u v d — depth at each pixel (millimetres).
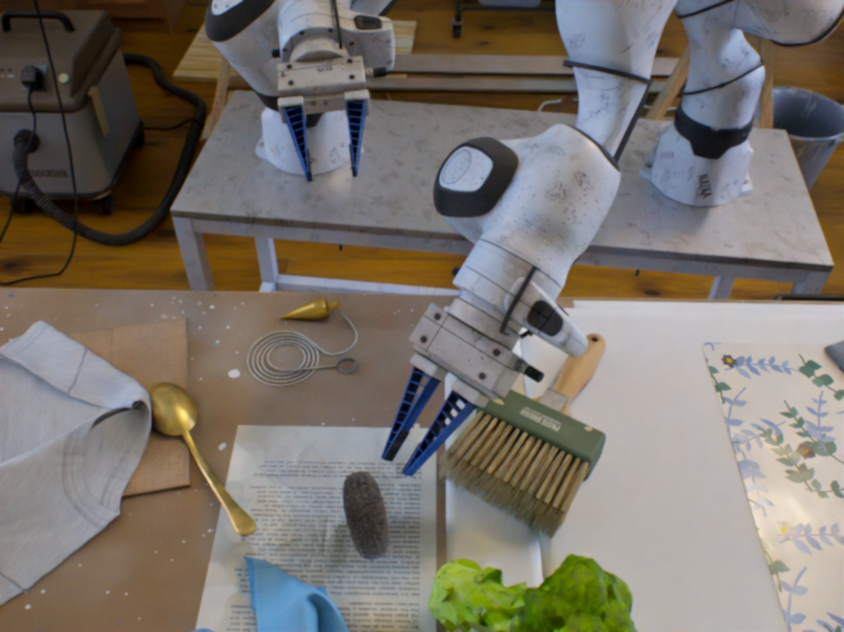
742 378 916
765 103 1905
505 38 3055
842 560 760
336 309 987
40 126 2043
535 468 786
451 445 804
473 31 3091
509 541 772
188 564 751
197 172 1391
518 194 716
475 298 718
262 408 880
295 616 681
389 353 938
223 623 712
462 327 727
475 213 746
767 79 1861
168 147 2524
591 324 974
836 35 3116
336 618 688
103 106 2161
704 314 988
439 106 1549
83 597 727
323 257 2171
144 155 2492
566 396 846
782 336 964
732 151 1287
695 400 894
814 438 858
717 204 1341
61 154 2102
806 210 1339
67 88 2002
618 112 824
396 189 1364
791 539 775
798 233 1297
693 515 793
